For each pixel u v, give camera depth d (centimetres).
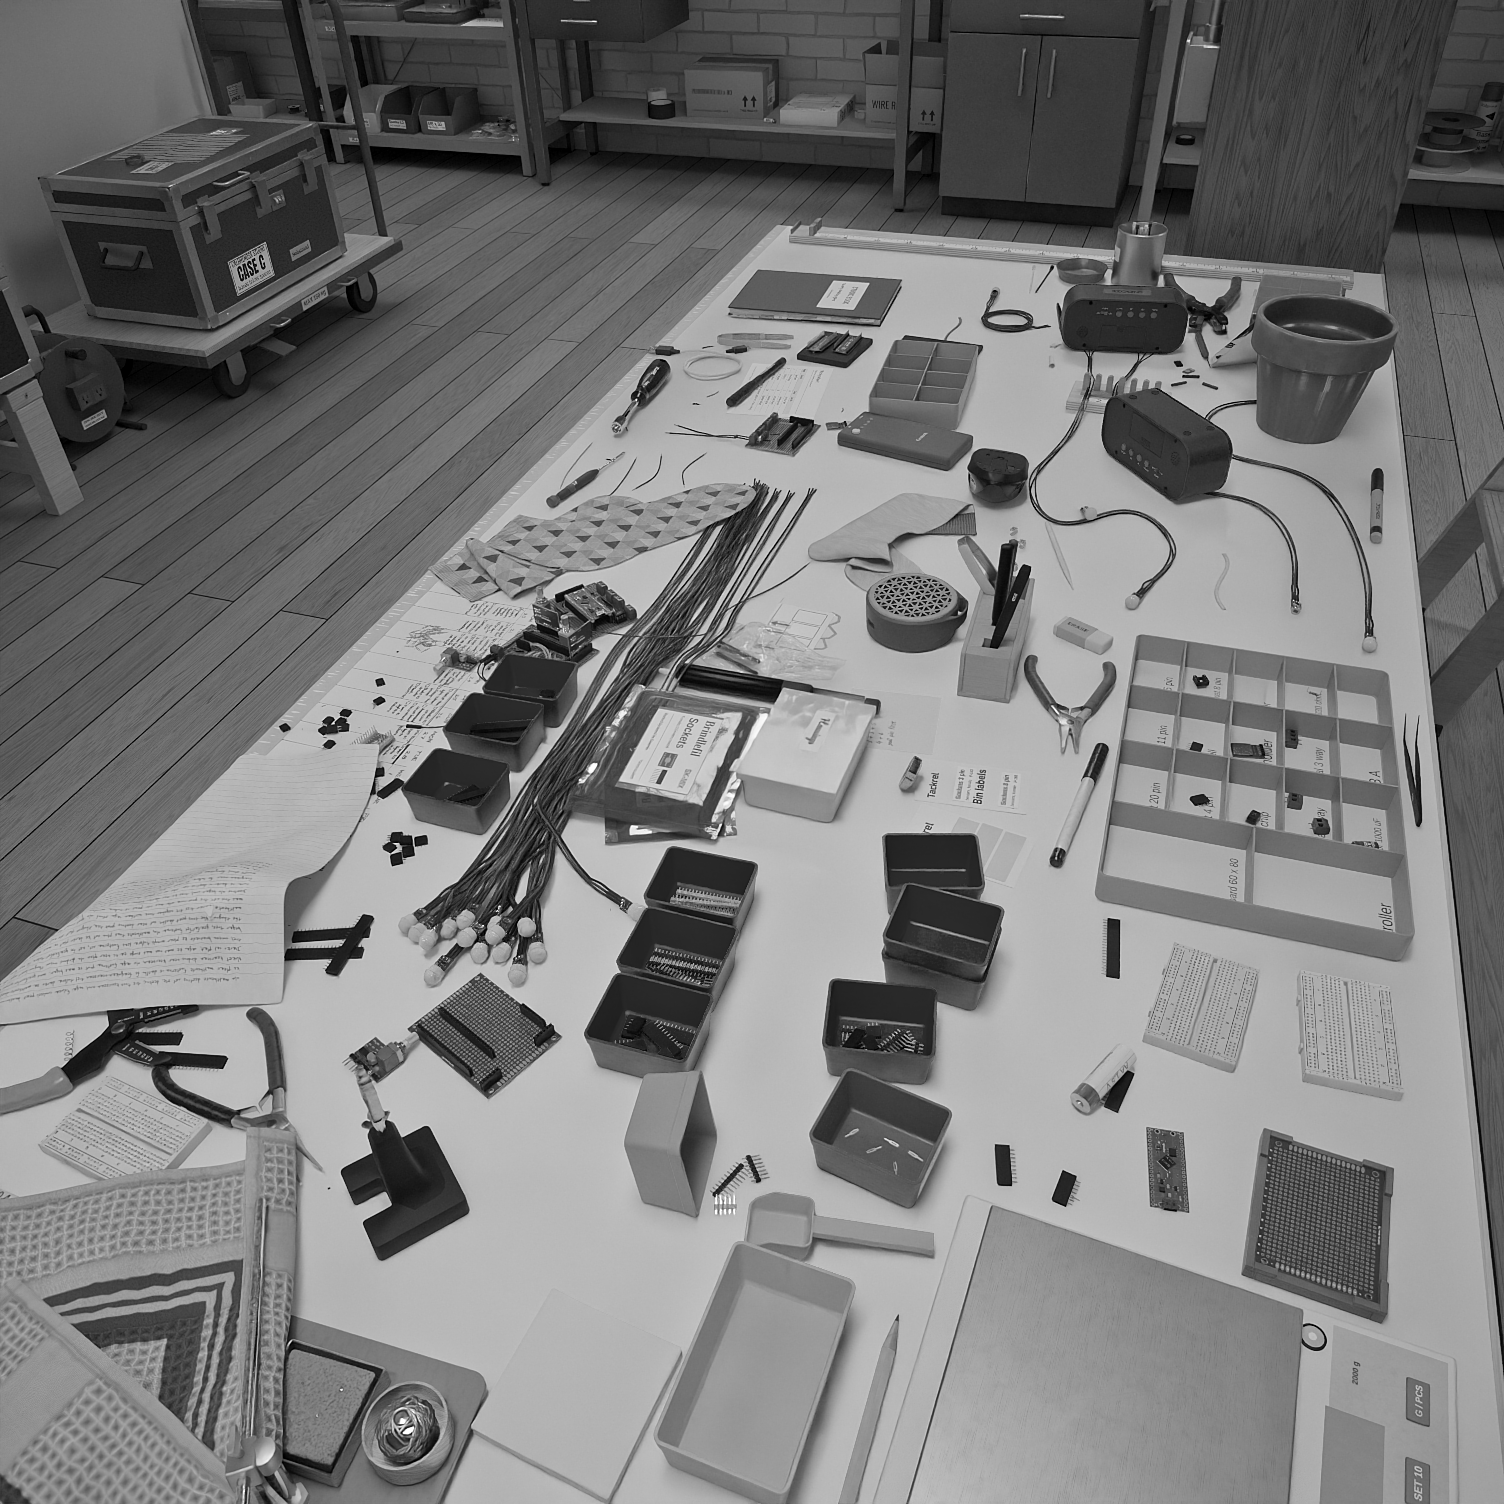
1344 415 136.0
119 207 306.5
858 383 154.1
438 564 123.6
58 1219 69.1
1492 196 425.3
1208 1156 71.5
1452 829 197.2
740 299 174.1
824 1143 69.2
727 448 141.6
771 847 91.9
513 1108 75.4
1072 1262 60.9
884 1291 66.0
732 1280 65.0
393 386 341.2
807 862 90.6
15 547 280.0
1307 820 92.1
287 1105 76.0
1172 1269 60.4
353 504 290.3
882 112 445.8
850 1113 74.2
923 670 108.1
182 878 87.2
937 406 141.9
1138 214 404.2
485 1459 60.2
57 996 81.8
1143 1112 73.8
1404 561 119.2
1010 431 142.8
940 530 125.7
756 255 191.2
